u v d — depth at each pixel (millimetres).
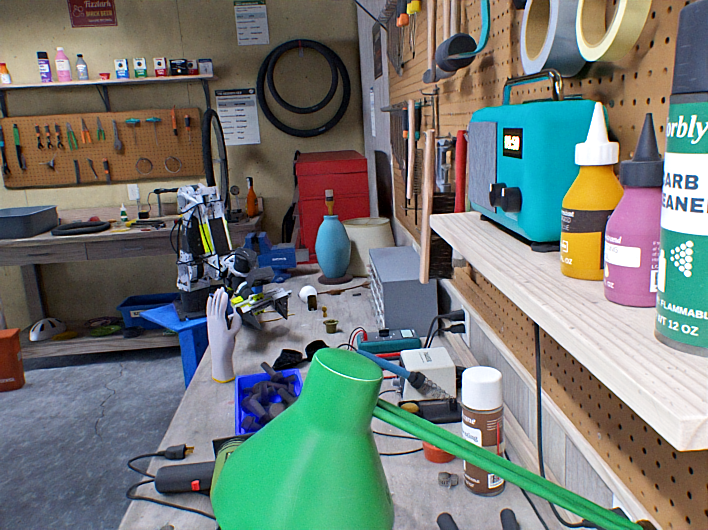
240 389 1392
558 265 588
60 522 2457
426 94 1550
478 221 852
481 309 1264
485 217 846
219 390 1443
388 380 1438
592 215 512
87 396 3614
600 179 515
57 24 4092
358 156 2885
